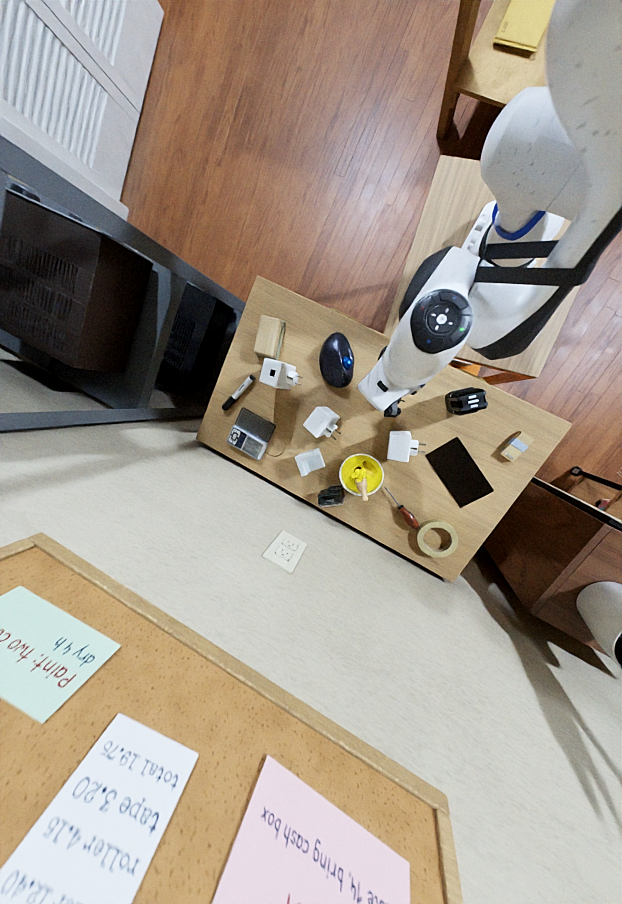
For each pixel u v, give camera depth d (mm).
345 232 1425
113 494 536
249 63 1384
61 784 219
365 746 331
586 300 1267
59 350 646
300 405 788
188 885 205
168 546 485
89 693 271
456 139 1265
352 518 814
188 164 1529
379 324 1467
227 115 1446
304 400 783
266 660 386
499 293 345
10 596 310
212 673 333
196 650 344
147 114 1528
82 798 216
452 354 334
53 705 252
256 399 812
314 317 738
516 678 579
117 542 447
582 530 688
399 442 654
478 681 525
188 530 540
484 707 478
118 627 332
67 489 497
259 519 677
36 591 327
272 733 307
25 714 242
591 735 531
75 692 268
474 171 689
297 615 476
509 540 921
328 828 259
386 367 439
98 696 272
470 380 686
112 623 333
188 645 345
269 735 304
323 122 1362
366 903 231
